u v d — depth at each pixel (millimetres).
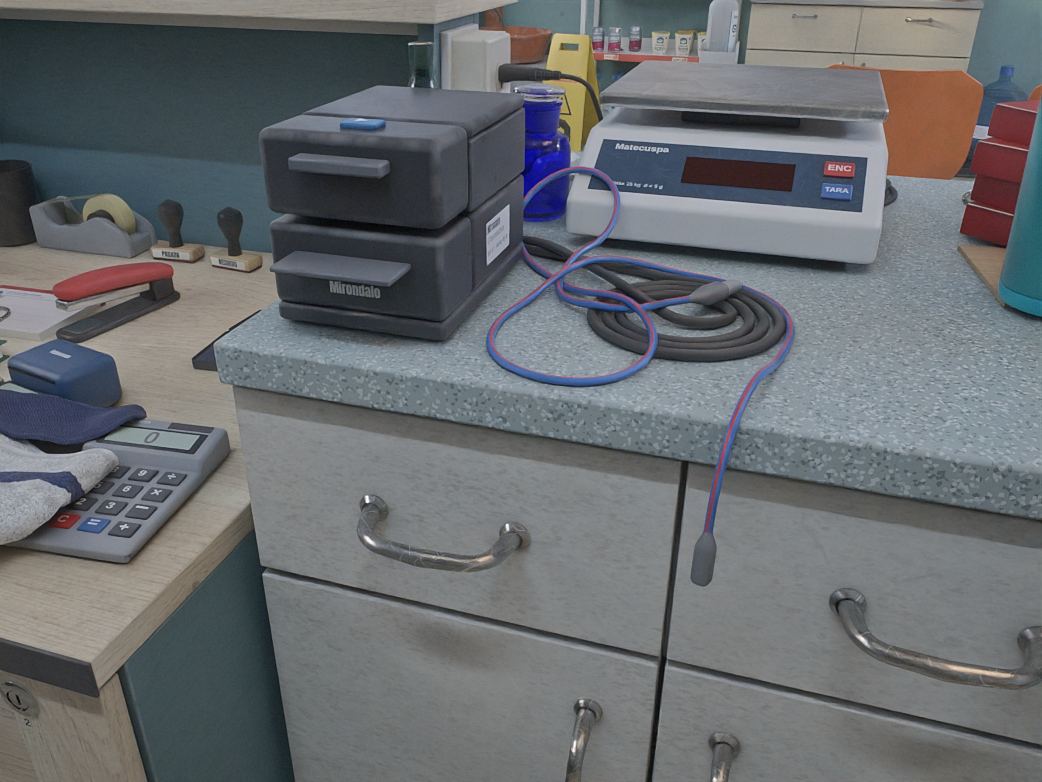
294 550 655
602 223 725
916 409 500
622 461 532
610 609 586
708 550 493
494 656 639
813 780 597
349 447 594
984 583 493
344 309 585
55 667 545
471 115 578
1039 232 584
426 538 609
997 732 534
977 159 730
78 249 1182
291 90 1072
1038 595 487
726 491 519
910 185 914
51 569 612
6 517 600
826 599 530
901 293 653
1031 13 4326
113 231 1150
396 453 583
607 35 4979
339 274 533
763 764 605
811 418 491
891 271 693
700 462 504
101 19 1091
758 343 560
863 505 495
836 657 547
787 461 487
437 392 539
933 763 560
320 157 529
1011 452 460
